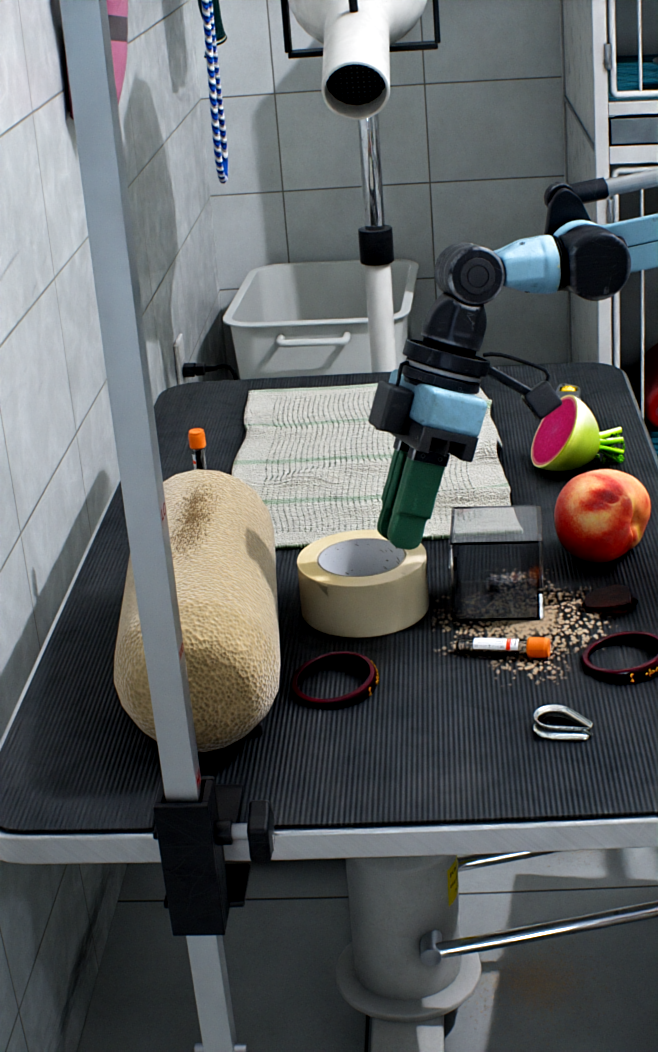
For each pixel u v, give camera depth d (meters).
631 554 1.464
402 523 1.251
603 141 2.447
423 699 1.252
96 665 1.345
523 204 3.136
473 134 3.084
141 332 0.934
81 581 1.500
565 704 1.228
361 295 3.161
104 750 1.217
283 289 3.175
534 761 1.157
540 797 1.114
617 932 1.901
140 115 2.440
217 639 1.137
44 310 1.804
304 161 3.126
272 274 3.161
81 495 1.952
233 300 2.947
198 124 3.044
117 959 1.927
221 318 3.257
